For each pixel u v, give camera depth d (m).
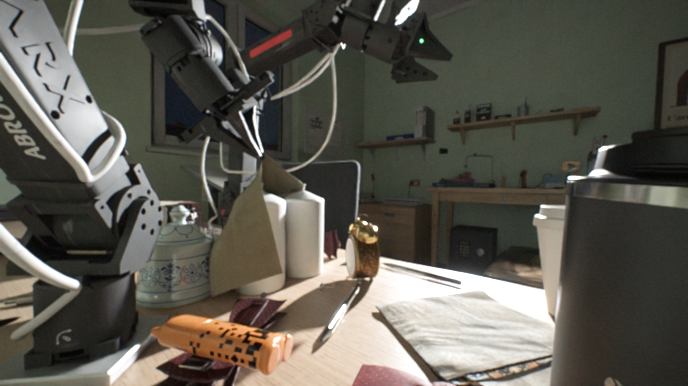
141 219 0.225
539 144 2.314
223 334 0.180
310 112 2.617
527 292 0.371
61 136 0.156
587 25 2.113
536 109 2.323
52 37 0.161
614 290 0.089
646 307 0.081
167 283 0.304
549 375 0.197
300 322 0.278
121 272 0.203
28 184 0.180
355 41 0.486
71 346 0.192
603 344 0.092
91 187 0.191
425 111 2.649
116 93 1.433
